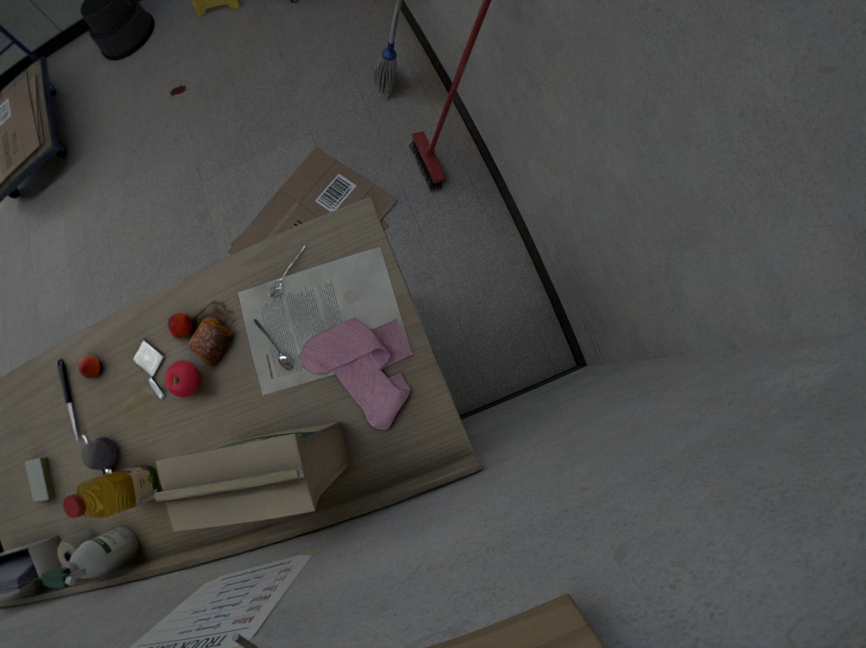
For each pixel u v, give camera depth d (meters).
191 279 0.892
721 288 0.748
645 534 0.308
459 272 1.808
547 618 0.228
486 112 1.590
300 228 0.902
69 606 0.628
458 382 1.756
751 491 0.281
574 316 1.603
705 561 0.234
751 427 0.392
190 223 1.848
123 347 0.875
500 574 0.350
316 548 0.631
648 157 0.810
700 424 0.482
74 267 1.834
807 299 0.539
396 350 0.866
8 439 0.849
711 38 0.505
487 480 0.677
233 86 1.937
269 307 0.882
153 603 0.552
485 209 1.840
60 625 0.517
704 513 0.291
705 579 0.217
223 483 0.525
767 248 0.591
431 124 1.892
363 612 0.365
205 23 2.002
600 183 1.046
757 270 0.632
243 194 1.860
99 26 1.741
